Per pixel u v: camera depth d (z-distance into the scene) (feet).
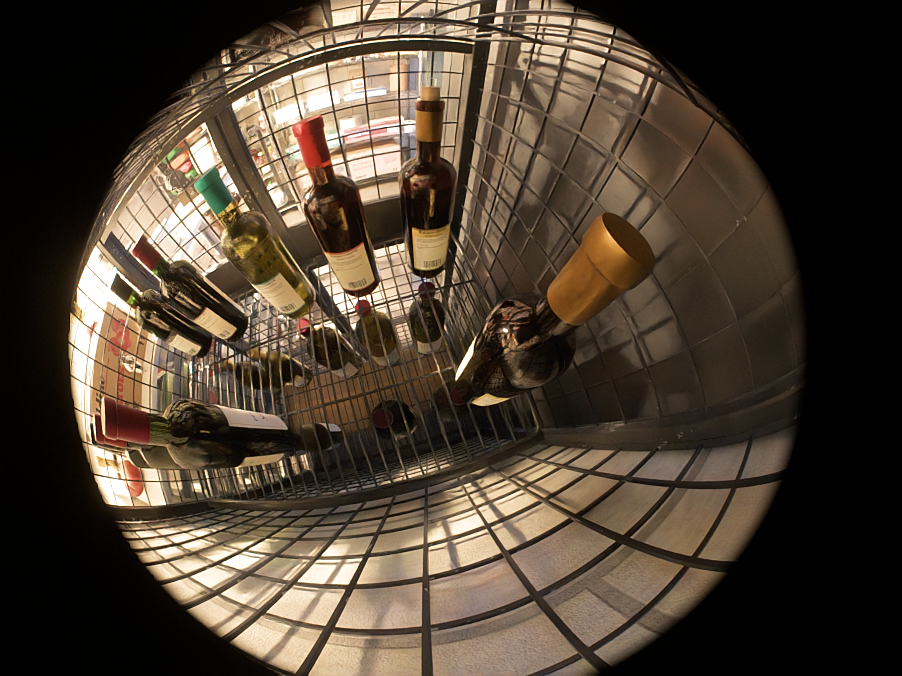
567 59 0.199
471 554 0.390
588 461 0.658
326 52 0.216
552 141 0.567
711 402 0.300
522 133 0.676
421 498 0.964
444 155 1.501
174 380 1.294
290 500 0.847
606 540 0.238
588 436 0.715
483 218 1.373
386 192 6.263
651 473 0.345
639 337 0.575
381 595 0.263
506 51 0.283
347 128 4.169
